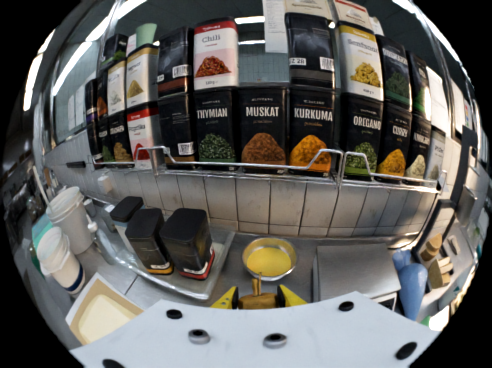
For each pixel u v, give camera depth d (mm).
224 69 306
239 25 2215
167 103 356
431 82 225
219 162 367
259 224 578
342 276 332
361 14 154
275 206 533
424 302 157
